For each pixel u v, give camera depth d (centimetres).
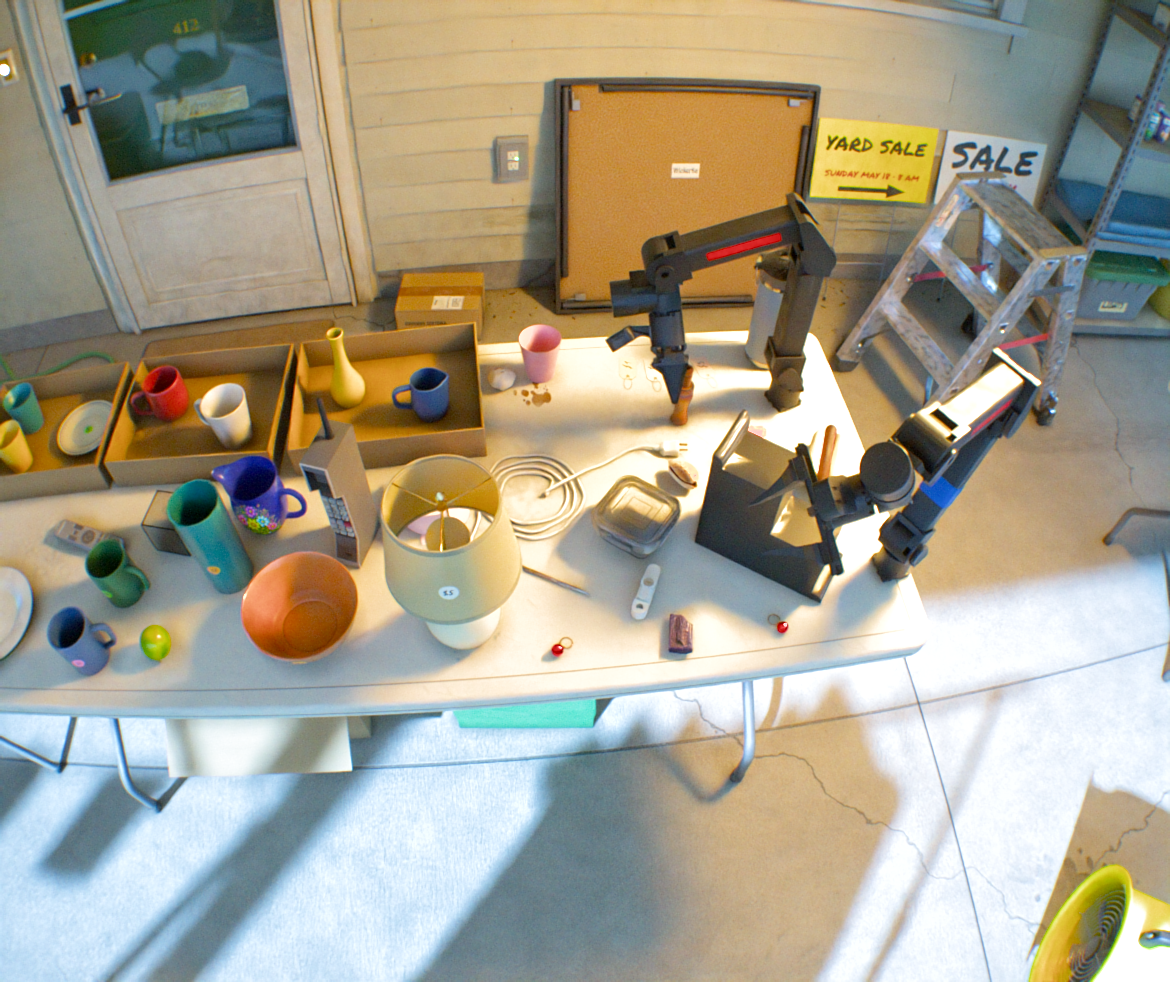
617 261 272.5
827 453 145.7
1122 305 284.2
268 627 120.4
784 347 143.7
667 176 253.1
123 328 268.9
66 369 258.5
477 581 102.2
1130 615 216.5
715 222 266.8
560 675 121.3
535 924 161.9
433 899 163.7
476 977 153.2
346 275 270.0
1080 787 182.9
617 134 240.8
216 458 134.6
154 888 155.8
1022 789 183.4
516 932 160.5
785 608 130.2
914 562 125.0
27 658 113.8
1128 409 273.3
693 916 164.6
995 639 211.0
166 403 141.9
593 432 151.0
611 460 146.6
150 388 144.7
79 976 137.3
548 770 185.1
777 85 232.5
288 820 171.6
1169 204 270.7
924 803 181.9
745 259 278.2
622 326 279.8
